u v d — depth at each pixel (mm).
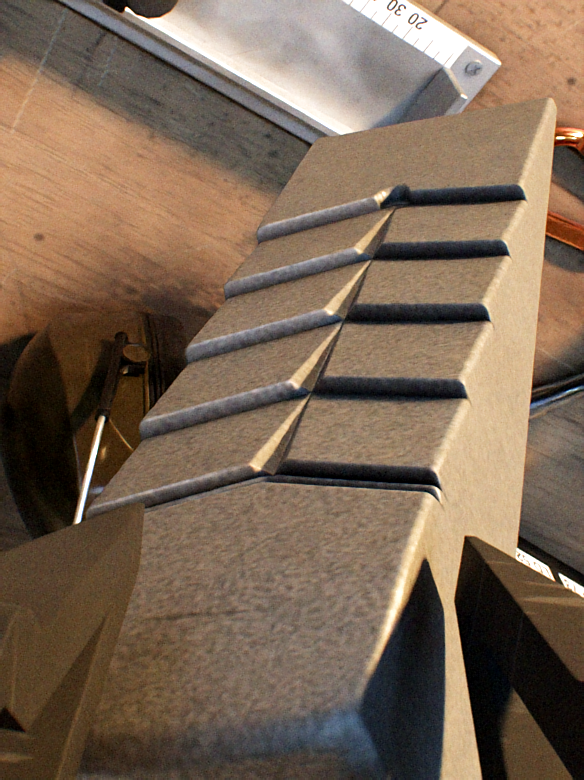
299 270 332
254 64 572
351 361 283
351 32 574
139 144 589
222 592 224
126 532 210
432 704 217
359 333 297
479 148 370
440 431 253
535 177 354
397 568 218
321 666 206
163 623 221
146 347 579
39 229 601
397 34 578
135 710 208
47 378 572
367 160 383
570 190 649
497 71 607
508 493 274
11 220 595
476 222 330
